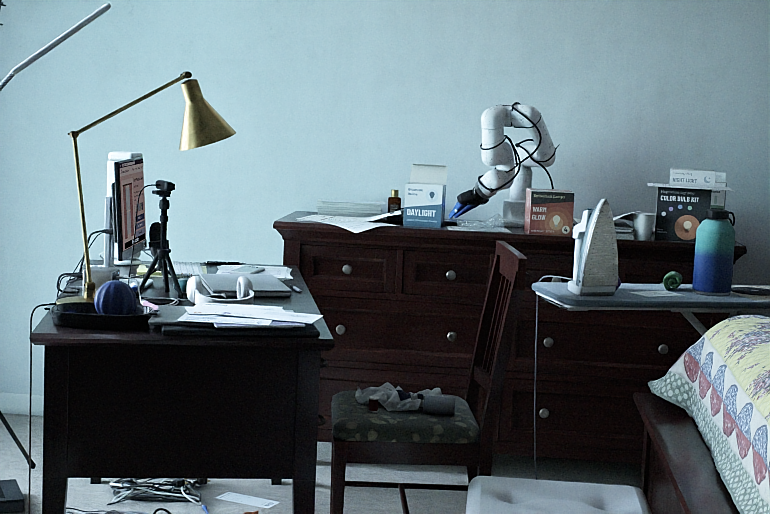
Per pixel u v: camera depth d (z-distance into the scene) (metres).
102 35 4.985
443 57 4.870
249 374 3.036
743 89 4.779
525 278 3.367
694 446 3.023
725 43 4.767
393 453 3.427
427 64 4.879
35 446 4.717
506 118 4.564
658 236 4.427
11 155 5.073
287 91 4.941
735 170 4.814
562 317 4.473
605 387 4.486
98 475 3.018
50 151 5.056
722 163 4.816
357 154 4.942
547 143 4.603
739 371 2.848
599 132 4.846
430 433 3.424
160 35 4.964
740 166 4.811
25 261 5.115
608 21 4.798
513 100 4.864
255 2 4.915
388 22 4.875
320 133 4.947
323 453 4.799
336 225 4.455
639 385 4.472
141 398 3.009
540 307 4.474
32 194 5.082
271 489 4.324
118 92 5.004
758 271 4.848
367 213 4.800
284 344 3.000
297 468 3.070
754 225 4.830
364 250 4.513
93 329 3.000
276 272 4.109
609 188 4.866
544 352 4.501
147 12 4.958
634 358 4.473
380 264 4.521
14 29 5.015
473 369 3.797
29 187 5.080
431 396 3.521
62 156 5.053
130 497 4.110
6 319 5.150
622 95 4.823
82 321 3.003
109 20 4.976
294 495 3.077
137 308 3.155
